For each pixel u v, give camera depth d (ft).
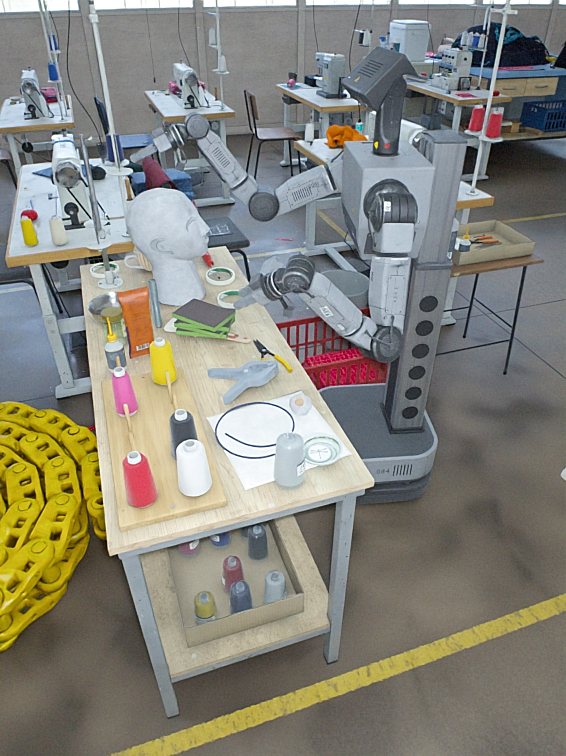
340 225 14.426
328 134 11.201
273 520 5.420
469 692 5.074
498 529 6.576
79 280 11.495
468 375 9.086
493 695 5.050
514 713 4.922
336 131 11.156
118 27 19.255
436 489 7.089
